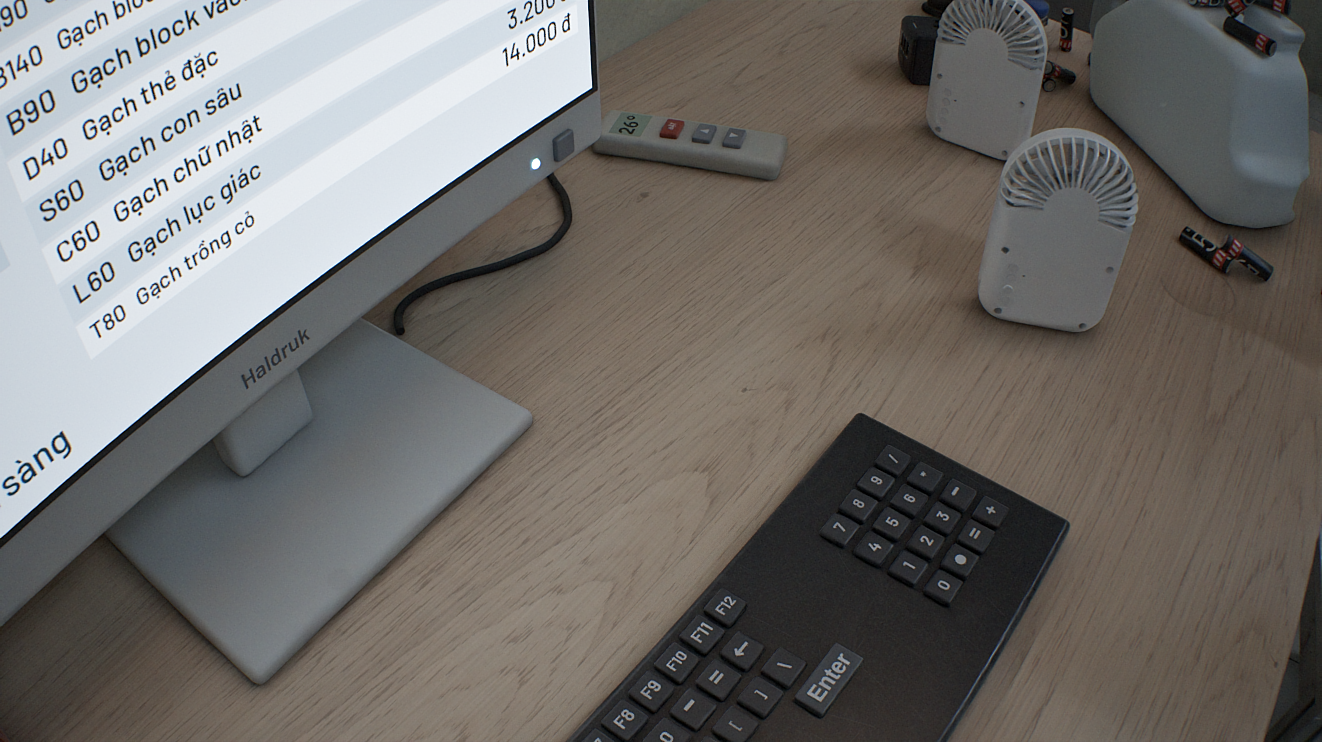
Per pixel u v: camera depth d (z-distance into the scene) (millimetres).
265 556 493
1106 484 529
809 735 417
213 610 468
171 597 474
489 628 477
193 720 434
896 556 485
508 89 531
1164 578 479
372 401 574
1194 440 549
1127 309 638
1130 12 748
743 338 623
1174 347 609
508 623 479
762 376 599
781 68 884
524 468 551
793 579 478
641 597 489
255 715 438
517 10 508
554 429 572
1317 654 726
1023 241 578
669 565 503
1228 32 647
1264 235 705
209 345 424
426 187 509
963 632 451
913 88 859
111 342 375
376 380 586
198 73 360
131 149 347
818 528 500
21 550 366
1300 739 711
